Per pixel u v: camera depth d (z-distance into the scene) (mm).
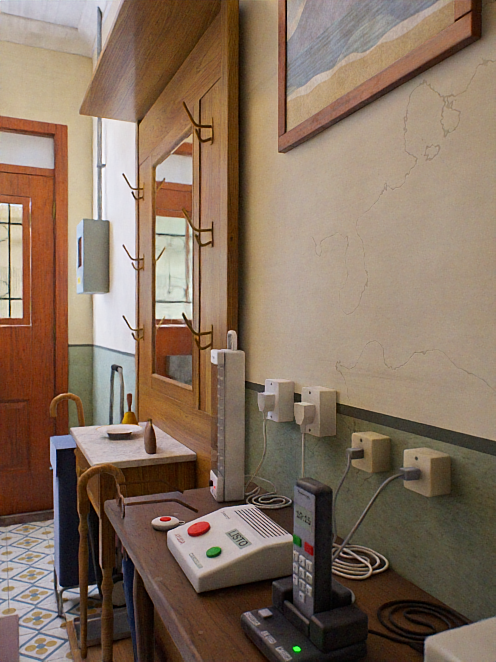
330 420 945
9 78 3202
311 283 1023
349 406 914
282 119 1088
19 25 3171
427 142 745
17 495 3256
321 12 963
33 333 3278
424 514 753
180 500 1094
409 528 781
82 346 3396
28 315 3267
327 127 964
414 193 769
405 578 789
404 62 761
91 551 1978
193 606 687
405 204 786
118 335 2677
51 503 3336
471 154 676
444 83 717
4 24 3147
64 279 3329
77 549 2143
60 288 3320
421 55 731
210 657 582
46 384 3313
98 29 2959
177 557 806
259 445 1230
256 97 1238
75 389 3383
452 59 704
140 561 819
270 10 1173
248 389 1283
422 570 757
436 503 732
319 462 1000
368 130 864
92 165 3398
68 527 2128
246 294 1292
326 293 977
